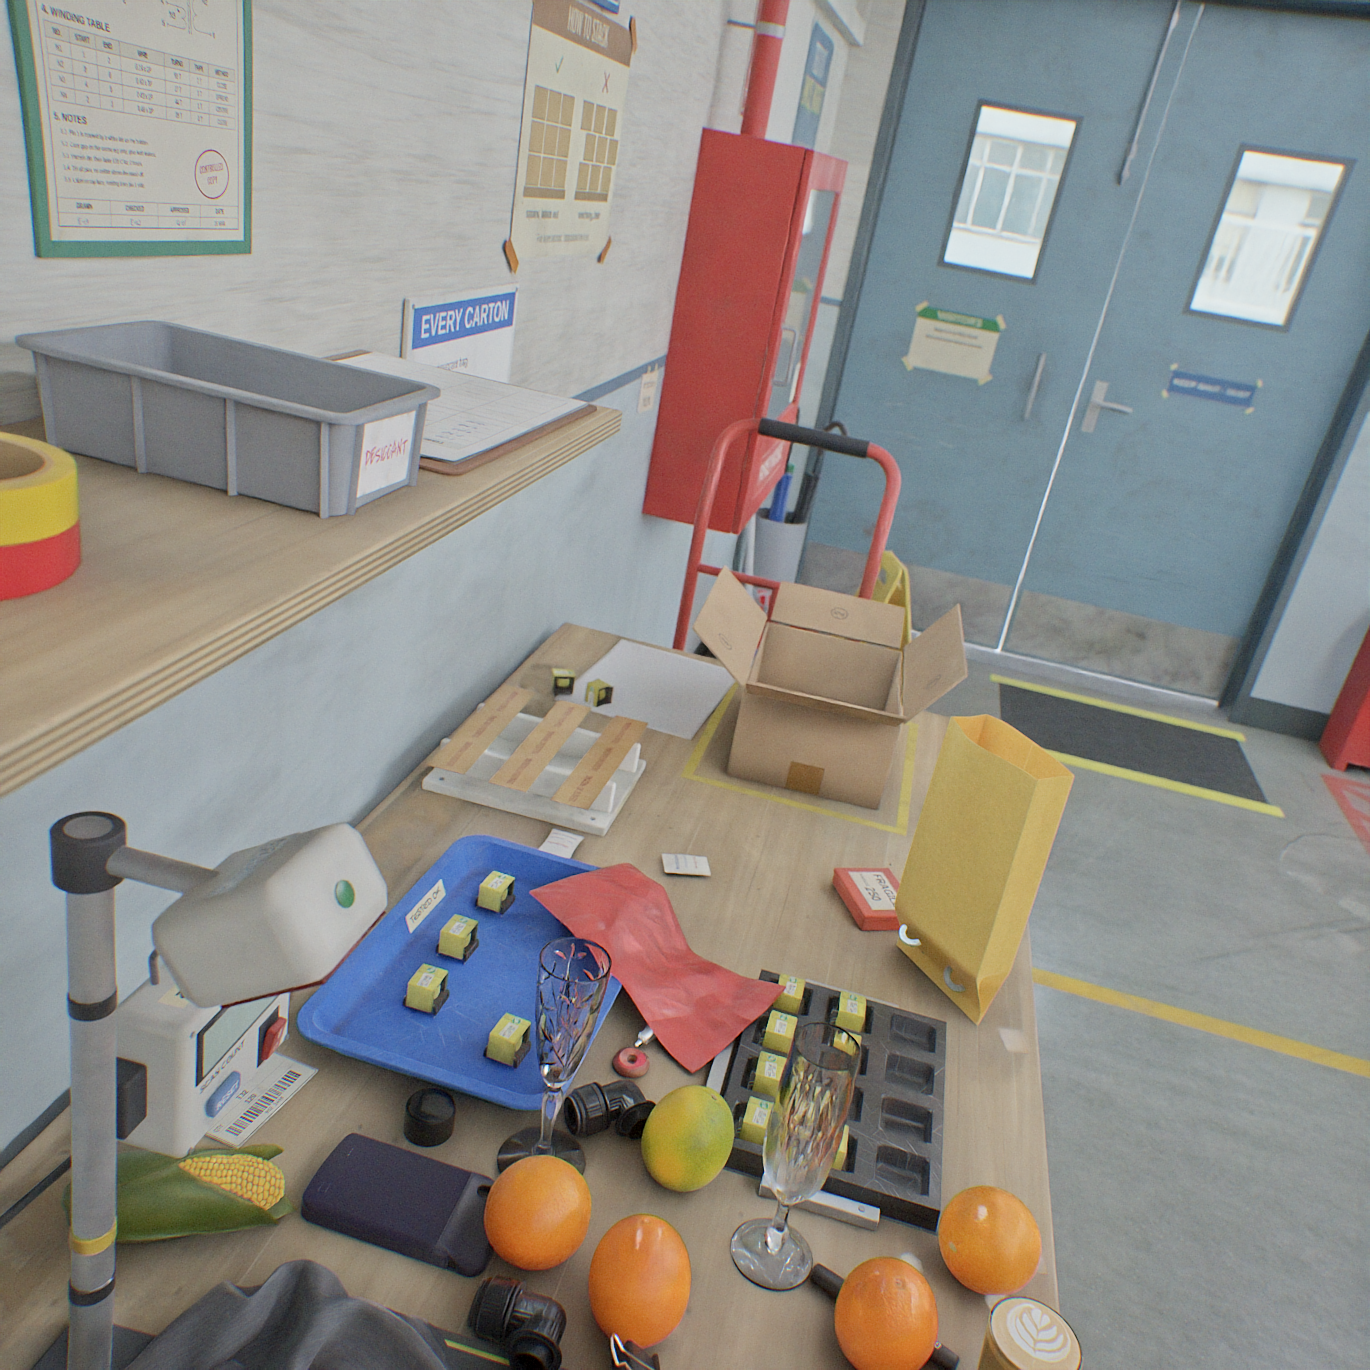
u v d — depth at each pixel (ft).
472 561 5.341
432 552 4.857
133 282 2.744
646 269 7.046
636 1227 2.807
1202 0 12.677
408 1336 2.672
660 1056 3.745
